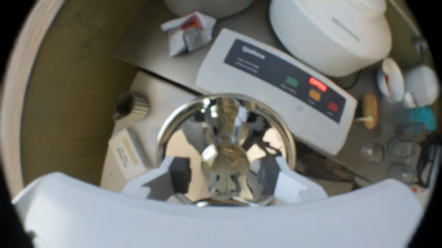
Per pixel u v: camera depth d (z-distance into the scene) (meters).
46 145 0.290
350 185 0.542
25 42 0.108
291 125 0.327
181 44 0.419
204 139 0.148
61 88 0.301
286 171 0.079
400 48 0.280
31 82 0.180
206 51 0.418
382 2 0.120
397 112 0.359
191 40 0.382
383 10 0.128
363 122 0.359
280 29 0.337
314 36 0.251
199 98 0.133
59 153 0.358
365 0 0.133
